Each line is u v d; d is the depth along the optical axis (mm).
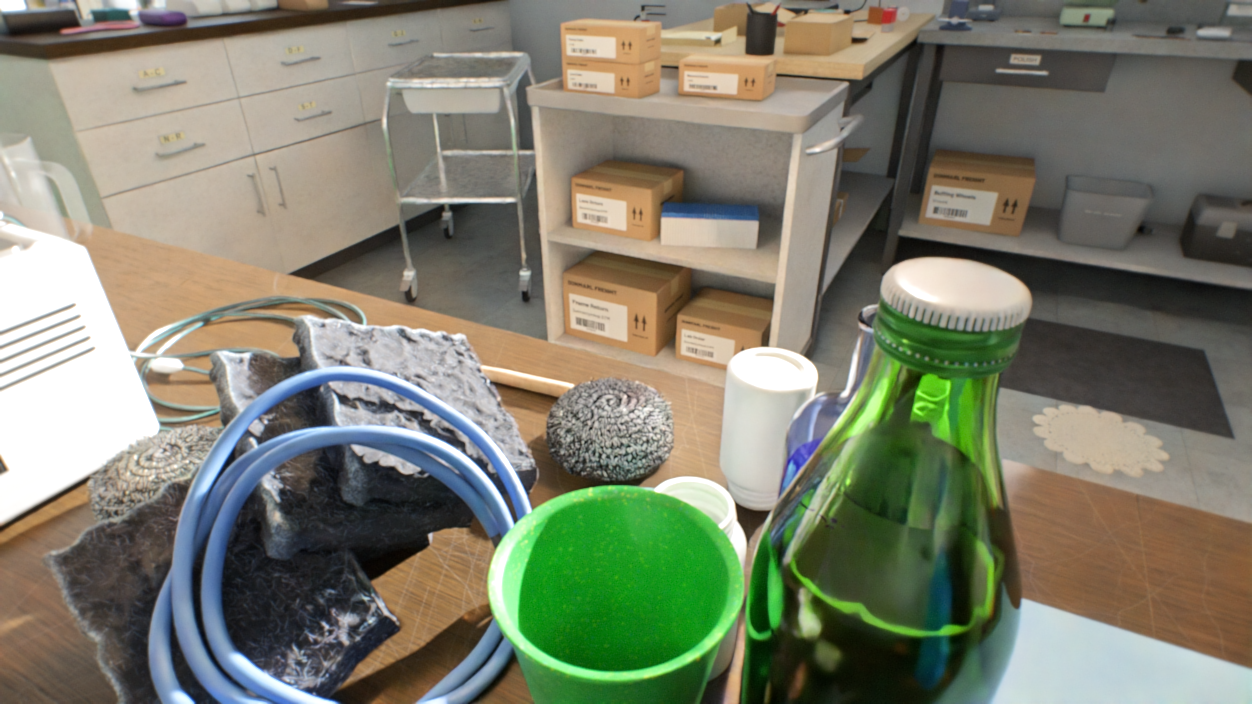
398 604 361
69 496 432
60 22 2060
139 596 311
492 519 351
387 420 354
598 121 2069
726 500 300
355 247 3063
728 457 405
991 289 143
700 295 2070
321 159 2710
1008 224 2694
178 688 281
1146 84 2668
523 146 4053
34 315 389
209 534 334
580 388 467
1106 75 2264
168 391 530
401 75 2465
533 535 263
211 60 2256
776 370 388
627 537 281
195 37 2171
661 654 296
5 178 4126
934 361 142
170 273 714
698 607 269
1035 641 335
